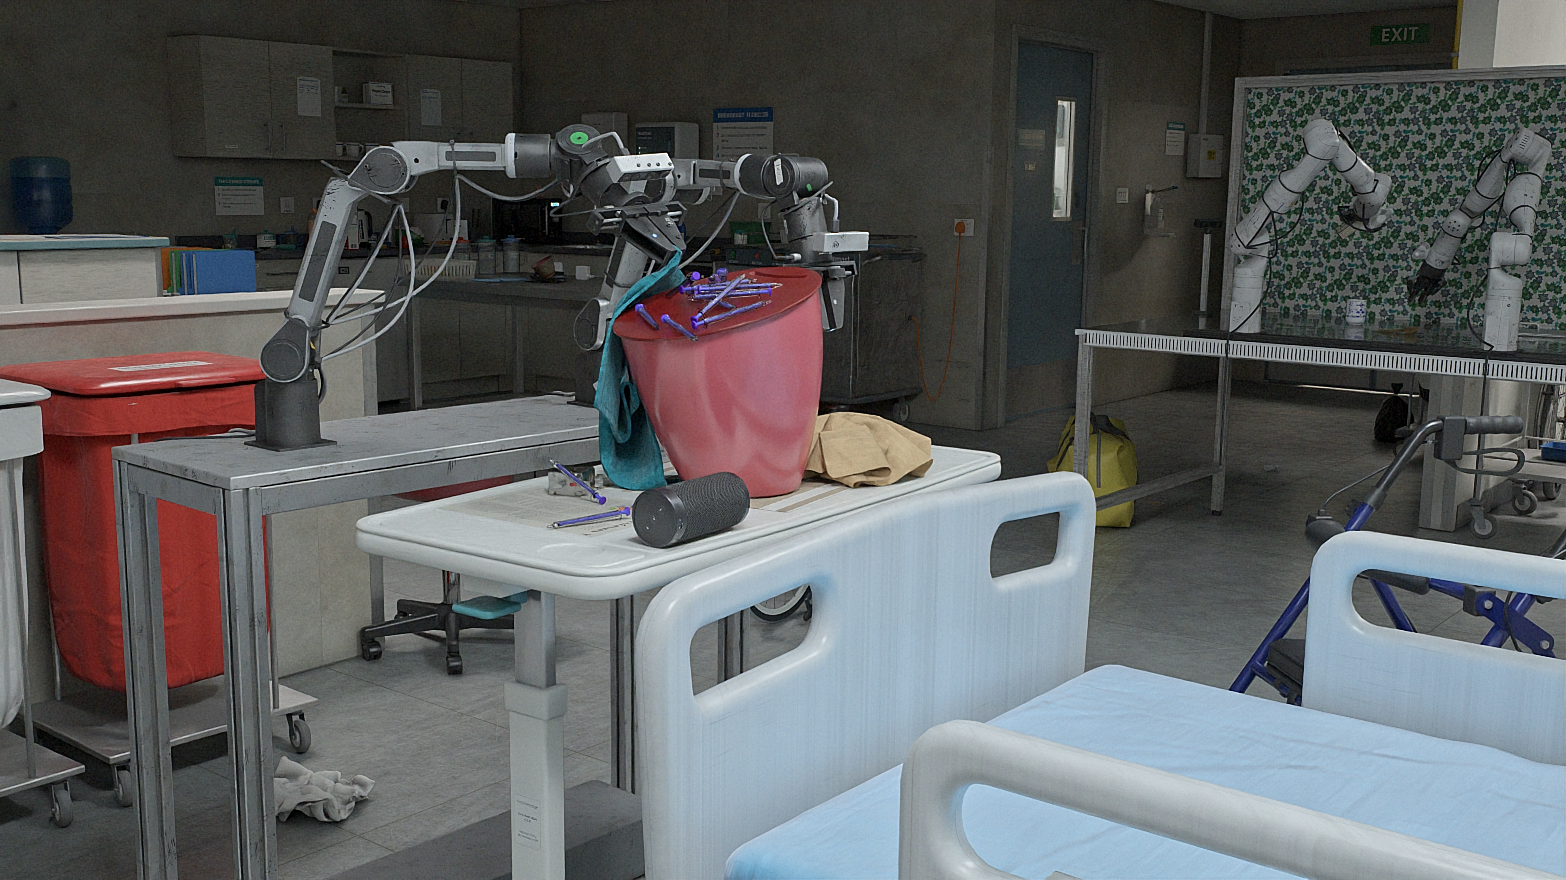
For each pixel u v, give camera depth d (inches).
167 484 78.28
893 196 331.62
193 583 130.68
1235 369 416.53
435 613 169.30
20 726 139.09
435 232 367.95
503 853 95.80
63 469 127.75
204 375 127.67
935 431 324.64
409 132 359.44
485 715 149.24
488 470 85.36
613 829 99.50
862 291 309.26
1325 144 175.40
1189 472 233.69
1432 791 68.70
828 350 312.69
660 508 65.40
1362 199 184.36
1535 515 247.37
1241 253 189.38
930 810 51.25
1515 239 170.02
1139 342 197.82
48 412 124.98
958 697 78.87
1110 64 351.08
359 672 161.84
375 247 83.85
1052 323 349.34
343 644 165.34
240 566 74.76
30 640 138.87
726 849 65.29
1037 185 337.03
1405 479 276.79
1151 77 367.64
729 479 68.88
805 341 73.94
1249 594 197.07
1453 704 77.54
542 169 80.91
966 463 86.90
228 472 75.15
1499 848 62.85
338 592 164.07
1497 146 213.27
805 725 68.72
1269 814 44.07
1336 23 388.83
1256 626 182.71
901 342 322.14
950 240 324.00
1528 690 75.23
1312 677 81.92
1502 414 249.61
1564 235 209.33
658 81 369.87
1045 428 330.37
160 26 322.81
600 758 138.44
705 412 73.31
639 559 64.18
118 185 319.65
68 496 127.72
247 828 76.83
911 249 320.65
